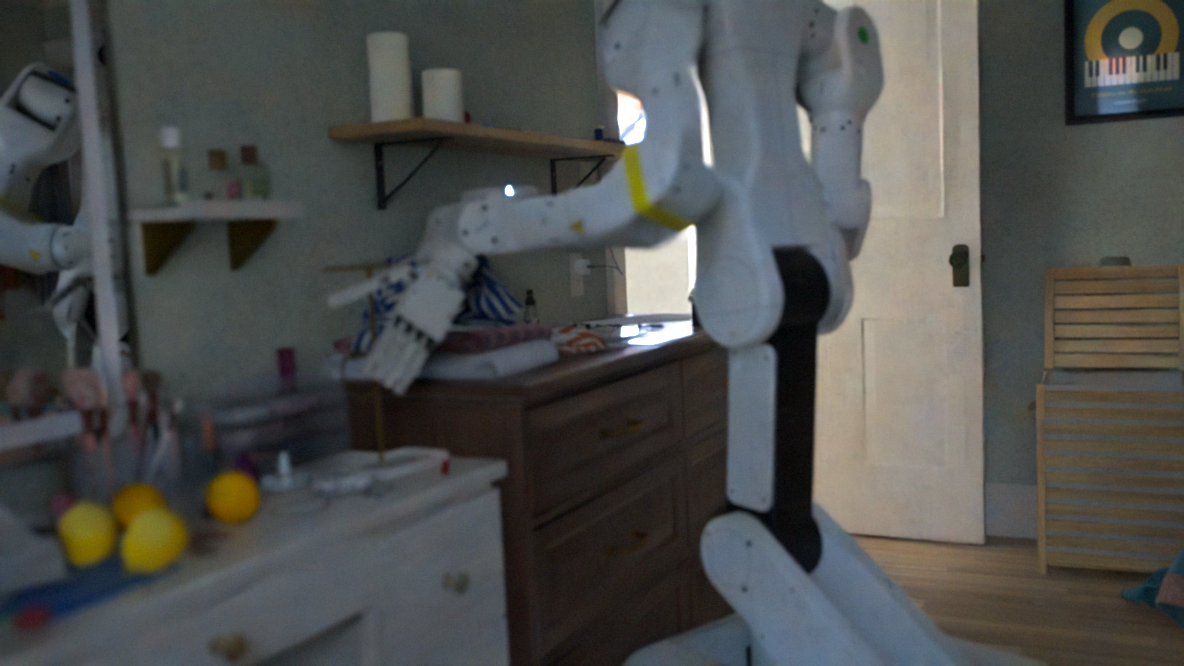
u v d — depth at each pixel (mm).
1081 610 3015
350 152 2086
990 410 3738
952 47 3500
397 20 2220
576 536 1877
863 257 3712
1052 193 3583
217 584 1136
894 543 3728
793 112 1753
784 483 1759
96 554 1167
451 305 1596
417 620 1455
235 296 1817
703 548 1814
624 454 2037
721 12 1671
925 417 3668
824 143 1857
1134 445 3186
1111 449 3214
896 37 3584
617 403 2028
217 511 1304
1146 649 2726
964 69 3489
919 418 3678
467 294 1914
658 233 1570
